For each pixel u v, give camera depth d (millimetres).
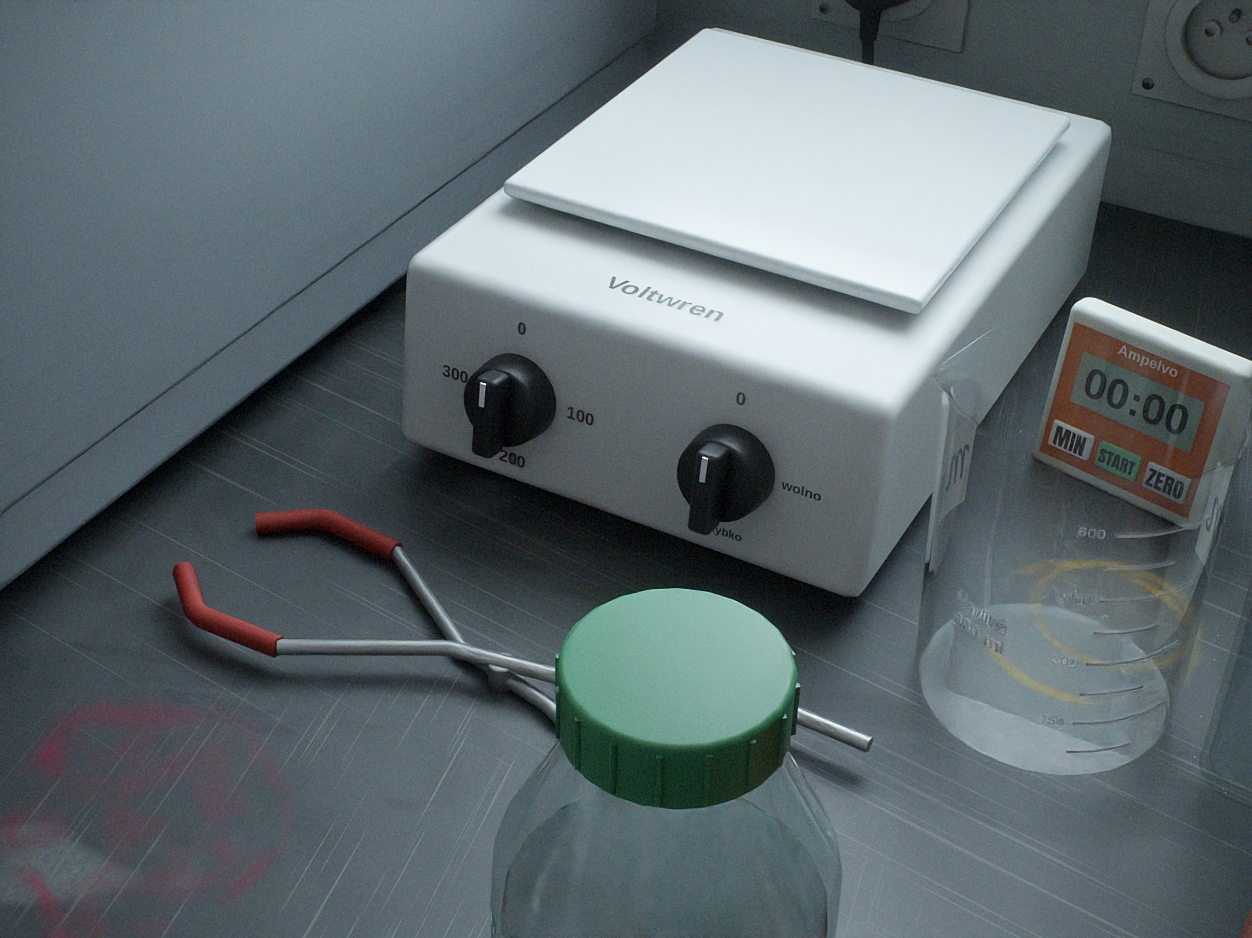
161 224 660
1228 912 576
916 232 709
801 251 695
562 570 699
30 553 653
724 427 663
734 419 665
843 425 645
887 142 768
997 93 946
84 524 677
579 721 354
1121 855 594
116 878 575
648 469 692
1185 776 623
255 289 723
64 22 588
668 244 720
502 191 752
